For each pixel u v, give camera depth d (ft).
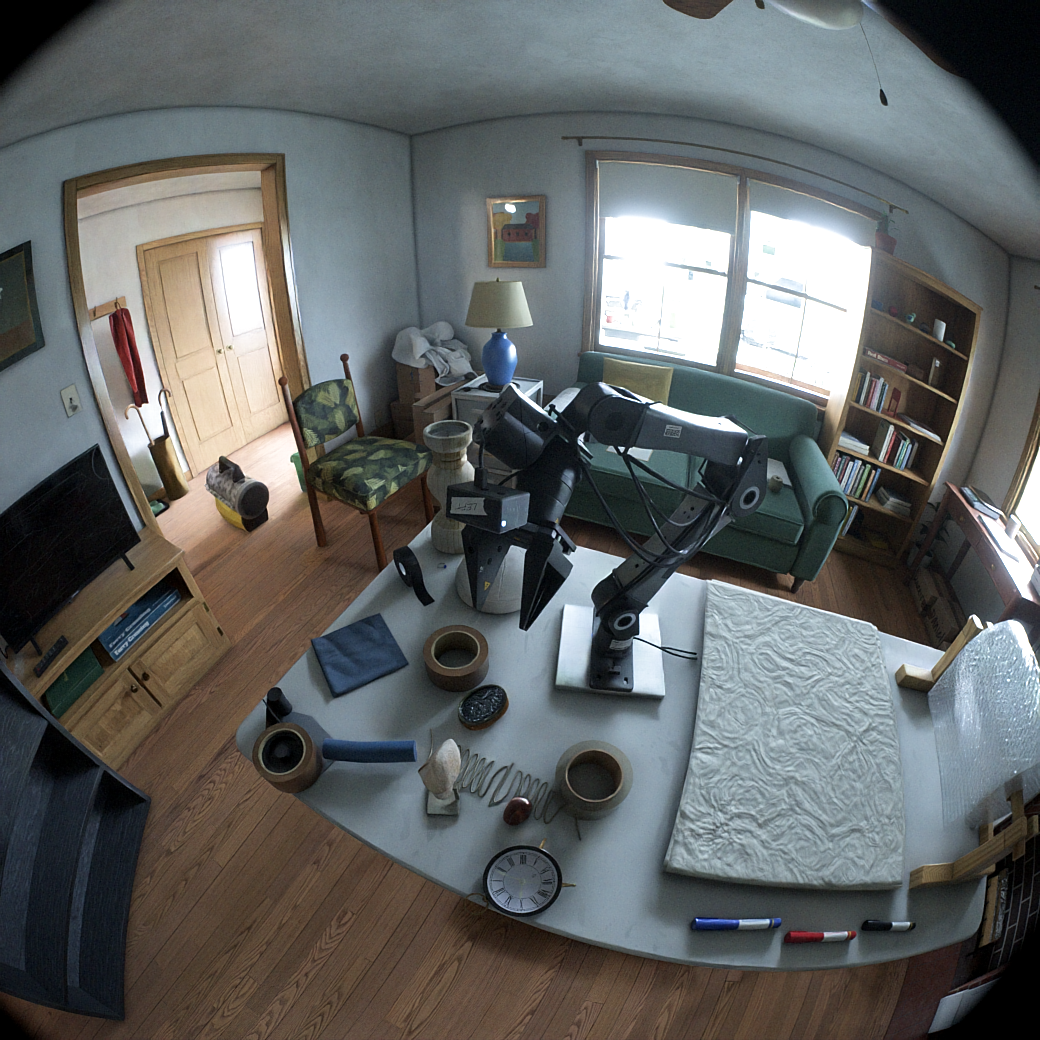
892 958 0.516
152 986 1.464
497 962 2.467
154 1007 1.235
